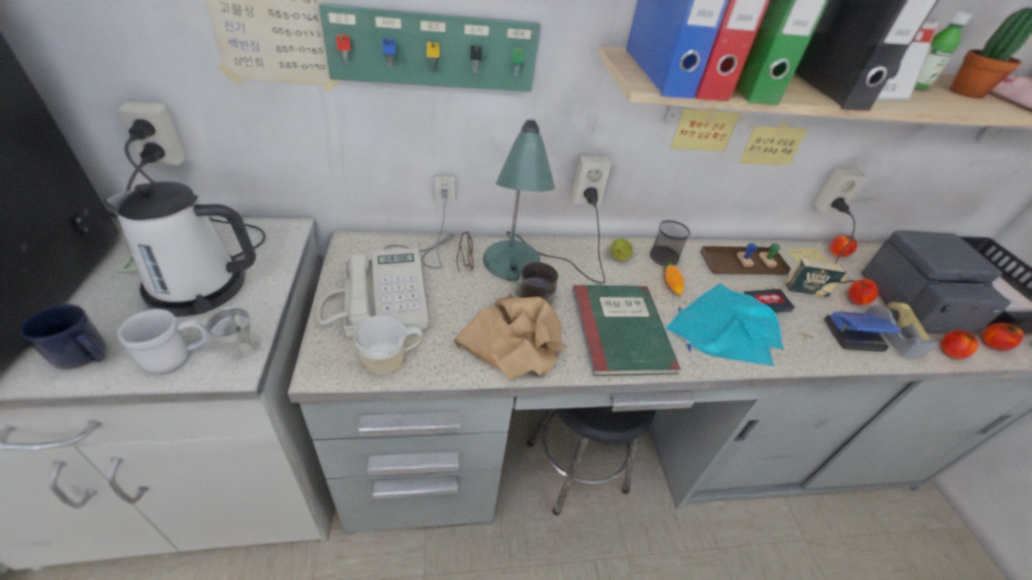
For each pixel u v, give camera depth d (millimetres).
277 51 972
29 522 1093
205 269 945
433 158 1173
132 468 1004
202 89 1003
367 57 988
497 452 1171
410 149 1150
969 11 1094
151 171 1107
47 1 880
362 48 976
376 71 1009
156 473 1028
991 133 1305
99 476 1009
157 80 982
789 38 807
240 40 951
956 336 1171
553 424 1795
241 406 911
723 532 1573
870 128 1265
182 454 993
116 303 967
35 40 917
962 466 1700
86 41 925
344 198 1215
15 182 841
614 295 1191
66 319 857
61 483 1008
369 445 1083
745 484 1605
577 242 1361
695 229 1425
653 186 1305
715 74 833
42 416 860
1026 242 1521
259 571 1343
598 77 1089
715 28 782
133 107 986
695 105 879
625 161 1243
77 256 973
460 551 1440
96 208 1024
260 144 1096
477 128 1135
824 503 1688
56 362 826
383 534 1449
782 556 1540
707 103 879
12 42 915
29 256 866
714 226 1426
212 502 1141
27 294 863
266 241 1154
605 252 1342
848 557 1563
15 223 840
